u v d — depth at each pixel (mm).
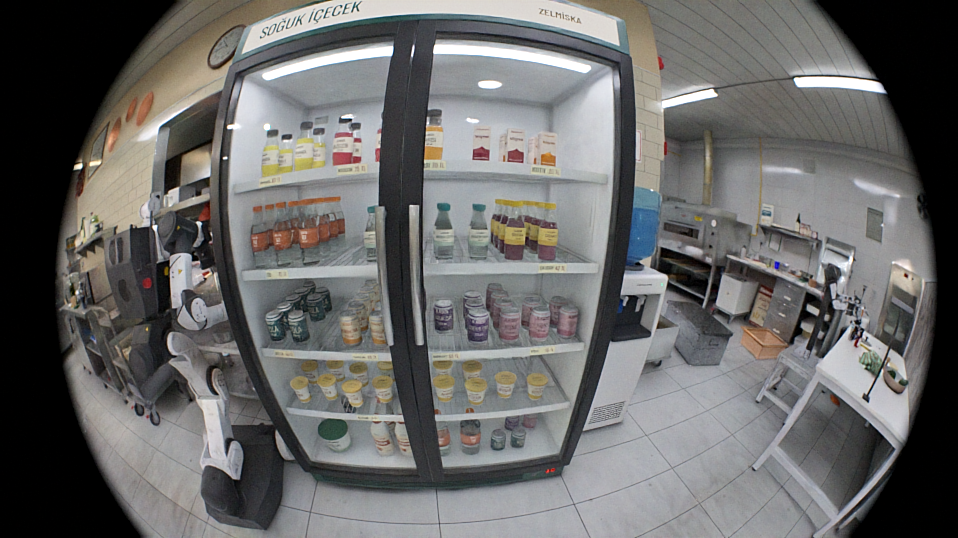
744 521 574
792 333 1930
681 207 3453
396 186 593
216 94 697
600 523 849
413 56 480
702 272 3411
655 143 1288
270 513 605
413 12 423
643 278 1153
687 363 2087
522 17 474
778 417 1187
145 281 340
